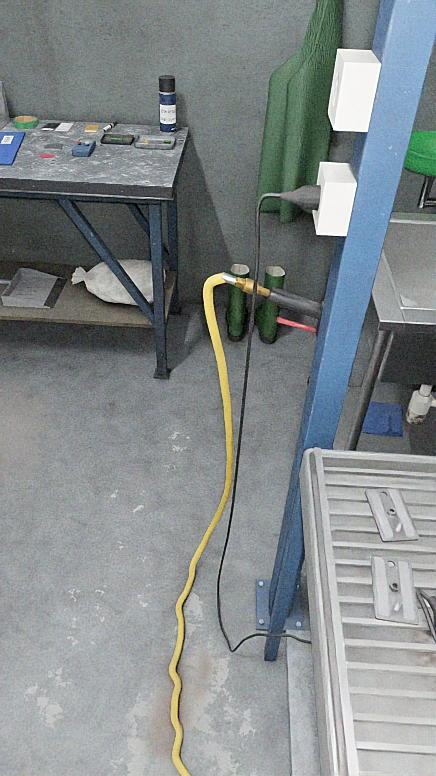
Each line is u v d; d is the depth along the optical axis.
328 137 2.257
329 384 1.033
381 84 0.699
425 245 1.746
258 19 2.062
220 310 2.869
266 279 2.463
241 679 1.517
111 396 2.350
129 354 2.569
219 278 1.009
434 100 2.213
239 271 2.548
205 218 2.590
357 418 1.519
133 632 1.603
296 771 1.182
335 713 0.737
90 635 1.593
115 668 1.527
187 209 2.566
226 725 1.432
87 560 1.771
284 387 2.433
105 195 1.864
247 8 2.041
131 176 1.893
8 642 1.570
